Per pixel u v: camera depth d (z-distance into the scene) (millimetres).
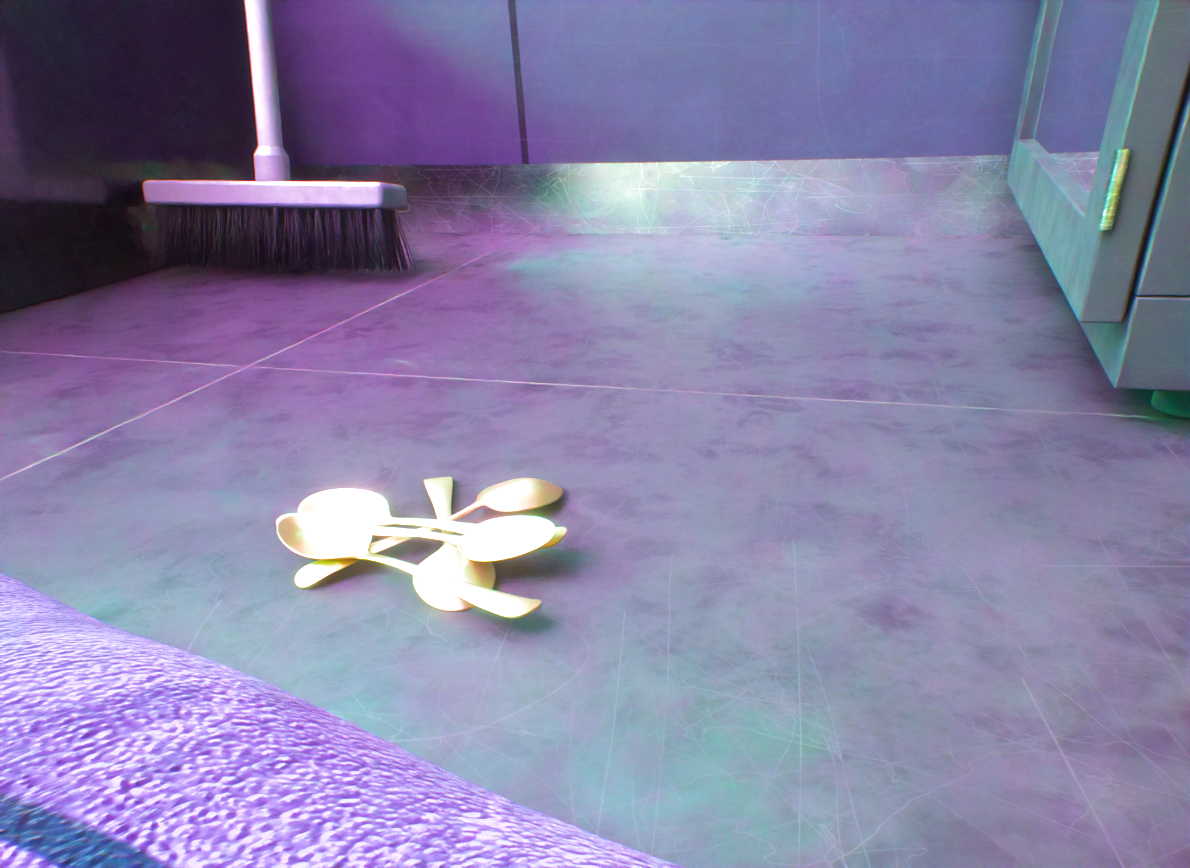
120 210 1031
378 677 348
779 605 383
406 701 334
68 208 970
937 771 294
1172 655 345
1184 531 429
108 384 694
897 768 296
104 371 725
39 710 164
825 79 1060
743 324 782
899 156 1076
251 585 414
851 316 791
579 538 442
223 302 929
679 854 267
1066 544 421
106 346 791
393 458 542
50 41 939
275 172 993
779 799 285
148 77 1054
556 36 1118
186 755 156
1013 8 985
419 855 138
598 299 885
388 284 981
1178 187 473
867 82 1050
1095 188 518
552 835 155
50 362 752
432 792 162
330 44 1198
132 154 1040
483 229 1257
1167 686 329
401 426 590
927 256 1000
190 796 145
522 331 790
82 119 978
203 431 596
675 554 425
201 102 1131
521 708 328
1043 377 628
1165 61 453
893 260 989
